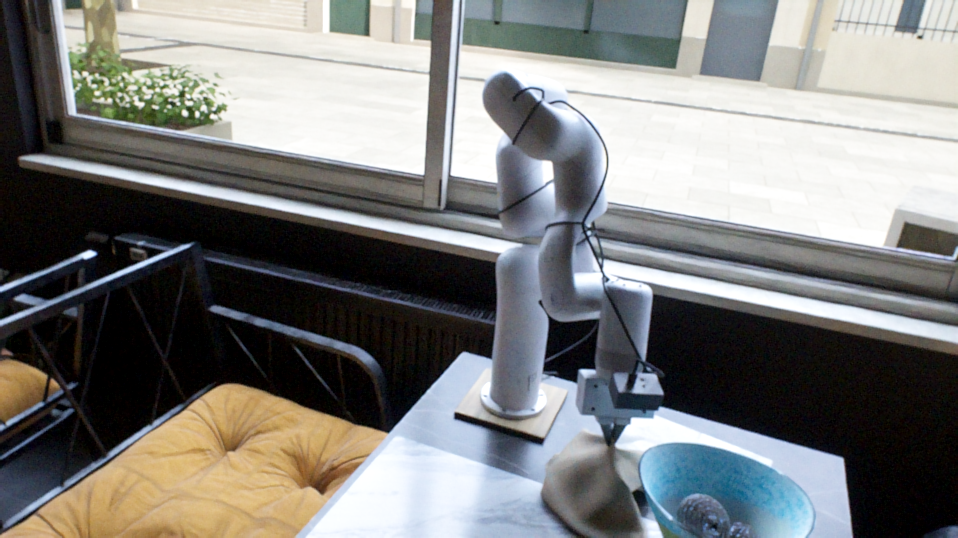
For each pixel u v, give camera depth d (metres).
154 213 2.110
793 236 1.638
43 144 2.241
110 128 2.134
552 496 1.098
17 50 2.098
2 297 1.500
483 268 1.813
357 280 1.897
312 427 1.661
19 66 2.114
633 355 1.071
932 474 1.618
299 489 1.536
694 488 1.047
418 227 1.862
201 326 2.030
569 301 1.080
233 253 1.981
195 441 1.578
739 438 1.311
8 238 2.355
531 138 1.097
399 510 1.071
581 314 1.100
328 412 1.987
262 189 2.026
